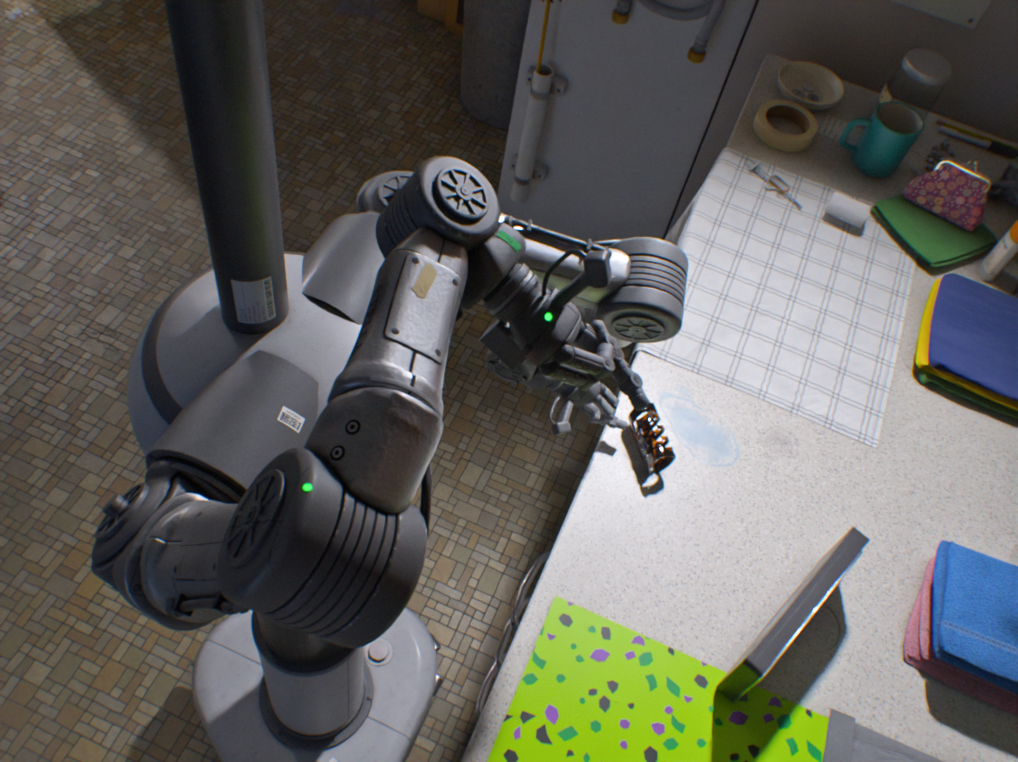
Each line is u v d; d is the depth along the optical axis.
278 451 0.684
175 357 0.725
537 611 1.050
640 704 1.002
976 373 1.285
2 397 2.074
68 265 2.302
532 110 2.054
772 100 1.599
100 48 2.764
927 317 1.360
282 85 2.781
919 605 1.108
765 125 1.558
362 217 0.808
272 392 0.696
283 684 1.295
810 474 1.204
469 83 2.743
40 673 1.759
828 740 0.996
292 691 1.308
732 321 1.334
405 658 1.604
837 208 1.452
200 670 1.550
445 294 0.537
